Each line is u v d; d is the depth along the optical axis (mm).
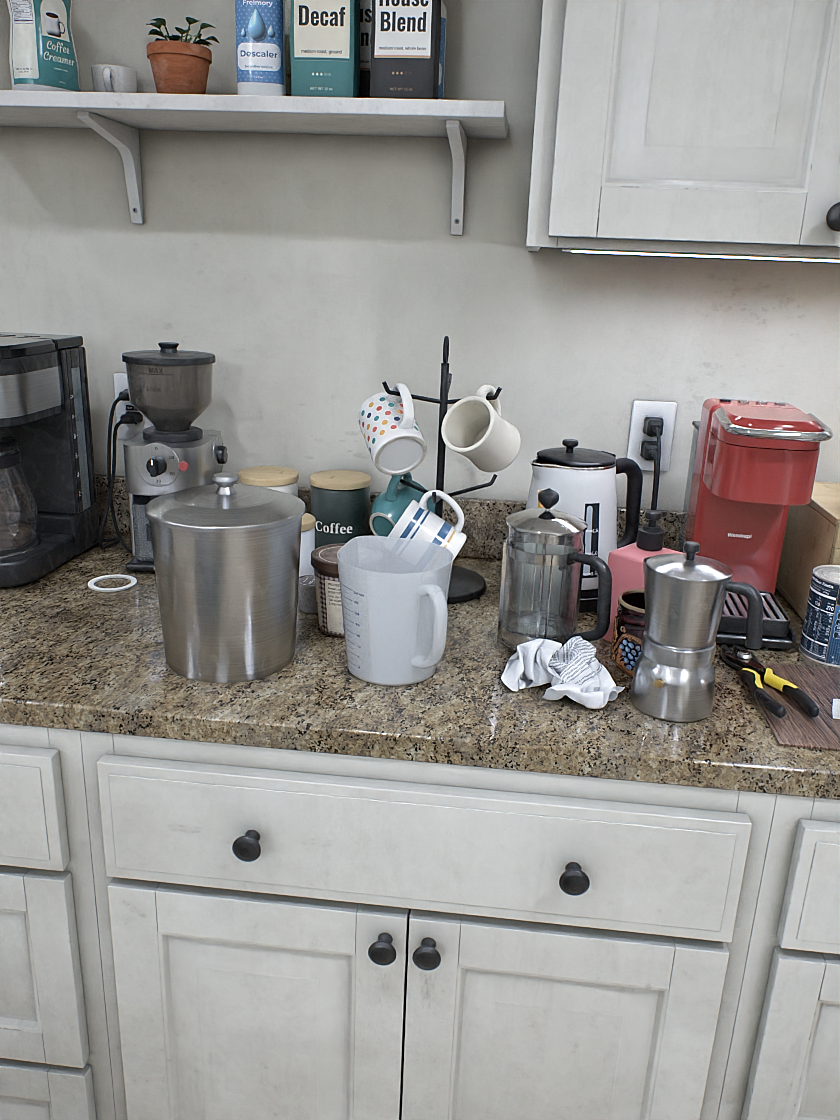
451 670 1106
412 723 974
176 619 1034
